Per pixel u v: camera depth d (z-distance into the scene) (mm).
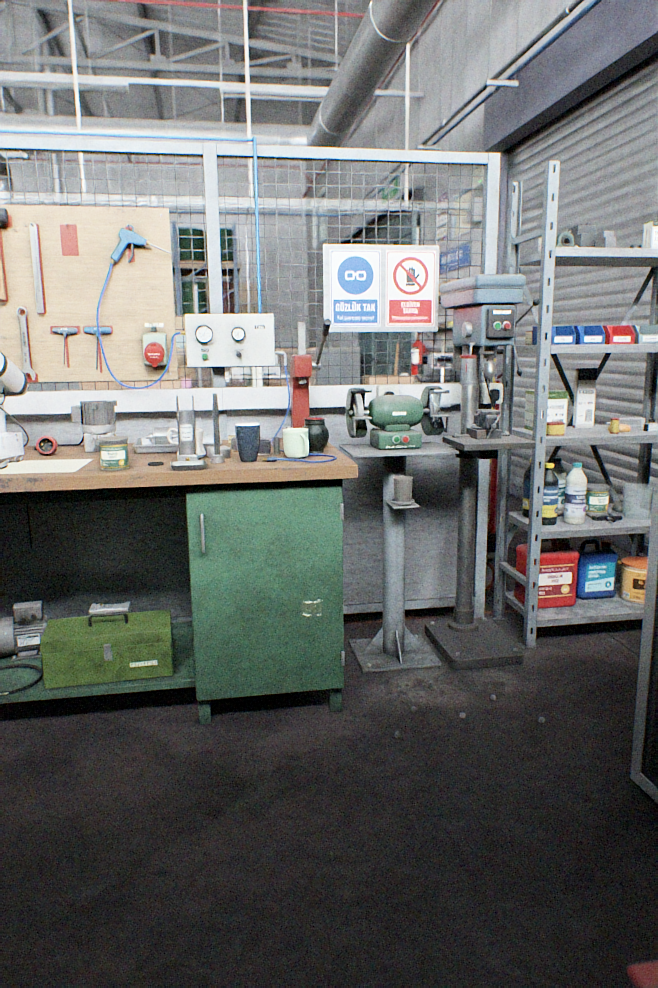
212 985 1449
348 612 3214
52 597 2994
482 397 3041
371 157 2850
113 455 2199
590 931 1573
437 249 2956
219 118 15152
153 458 2449
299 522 2332
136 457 2475
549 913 1623
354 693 2653
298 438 2378
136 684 2435
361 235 11181
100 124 6376
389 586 2888
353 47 4587
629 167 4313
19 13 11110
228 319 2801
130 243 2740
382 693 2651
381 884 1715
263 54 11648
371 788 2086
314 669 2443
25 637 2628
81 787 2104
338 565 2384
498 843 1852
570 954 1514
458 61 7062
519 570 3207
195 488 2253
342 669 2460
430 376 7193
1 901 1674
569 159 5012
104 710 2548
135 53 12182
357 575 3205
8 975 1477
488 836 1878
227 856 1814
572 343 2842
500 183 6006
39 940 1563
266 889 1703
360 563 3196
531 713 2498
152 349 2728
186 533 3037
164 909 1646
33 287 2713
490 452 2759
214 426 2326
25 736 2383
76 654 2405
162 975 1474
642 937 1556
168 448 2571
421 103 8265
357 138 11594
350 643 3067
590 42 4275
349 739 2345
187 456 2326
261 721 2463
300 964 1496
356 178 11796
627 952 1518
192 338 2793
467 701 2586
